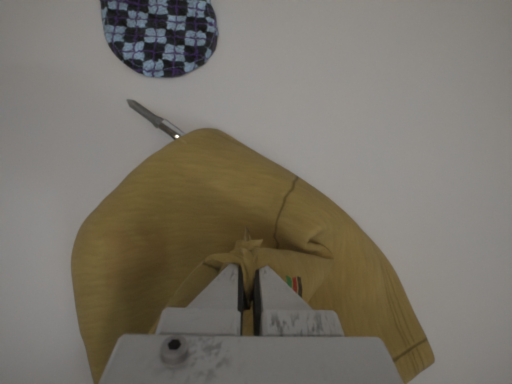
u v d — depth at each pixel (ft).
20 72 0.774
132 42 0.813
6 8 0.819
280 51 0.905
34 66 0.784
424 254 0.789
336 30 0.959
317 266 0.539
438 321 0.745
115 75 0.809
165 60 0.810
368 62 0.941
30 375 0.600
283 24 0.936
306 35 0.936
